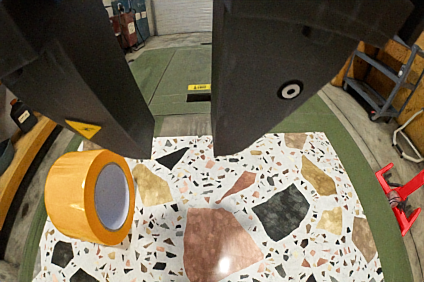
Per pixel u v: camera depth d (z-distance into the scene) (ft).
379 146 3.139
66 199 0.345
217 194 0.738
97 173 0.441
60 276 0.380
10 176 1.792
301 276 0.448
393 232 0.457
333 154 0.874
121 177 0.641
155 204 0.700
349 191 0.686
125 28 7.495
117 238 0.474
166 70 1.768
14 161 2.053
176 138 0.994
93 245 0.528
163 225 0.631
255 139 0.225
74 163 0.413
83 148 0.940
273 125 0.192
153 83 1.544
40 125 2.922
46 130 3.041
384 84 4.318
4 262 0.759
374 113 3.729
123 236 0.519
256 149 0.924
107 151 0.520
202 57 2.048
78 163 0.414
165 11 10.684
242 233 0.606
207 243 0.581
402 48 2.927
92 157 0.441
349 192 0.682
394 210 1.711
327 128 1.052
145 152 0.246
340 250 0.487
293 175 0.792
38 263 0.380
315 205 0.662
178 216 0.663
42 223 0.543
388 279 0.299
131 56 8.148
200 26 11.859
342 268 0.427
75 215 0.341
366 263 0.403
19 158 2.126
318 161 0.844
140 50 8.923
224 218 0.656
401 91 3.487
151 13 10.808
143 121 0.244
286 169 0.820
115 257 0.509
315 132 1.015
